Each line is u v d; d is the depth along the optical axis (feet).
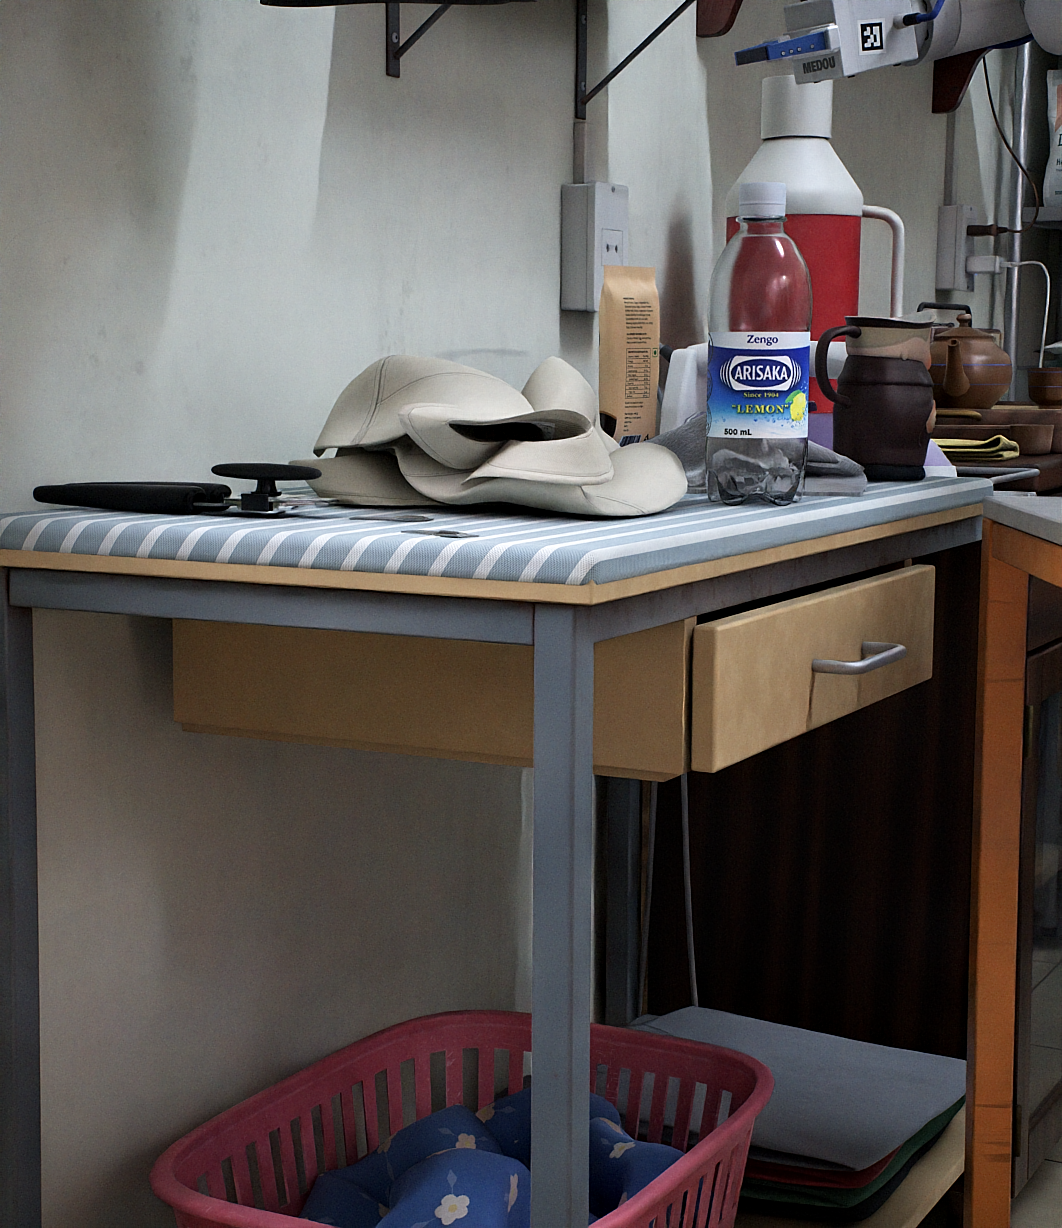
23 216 4.579
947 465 6.374
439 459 4.512
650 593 4.114
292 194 5.455
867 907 7.198
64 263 4.702
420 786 6.222
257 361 5.363
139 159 4.909
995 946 5.424
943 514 5.629
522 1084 5.796
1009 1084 5.470
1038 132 11.720
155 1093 5.189
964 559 6.915
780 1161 5.808
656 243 7.436
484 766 6.564
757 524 4.460
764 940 7.383
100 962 4.967
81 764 4.857
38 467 4.665
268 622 4.124
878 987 7.212
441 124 6.090
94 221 4.782
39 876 4.756
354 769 5.893
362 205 5.749
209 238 5.158
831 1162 5.768
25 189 4.580
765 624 4.501
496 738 4.520
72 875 4.856
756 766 7.325
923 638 5.499
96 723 4.894
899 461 5.793
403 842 6.156
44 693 4.729
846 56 5.642
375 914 6.044
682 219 7.618
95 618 4.866
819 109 7.210
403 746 4.663
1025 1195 7.842
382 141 5.819
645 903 7.359
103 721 4.915
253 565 4.100
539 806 3.888
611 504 4.465
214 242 5.176
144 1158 5.170
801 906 7.307
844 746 7.171
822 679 4.839
